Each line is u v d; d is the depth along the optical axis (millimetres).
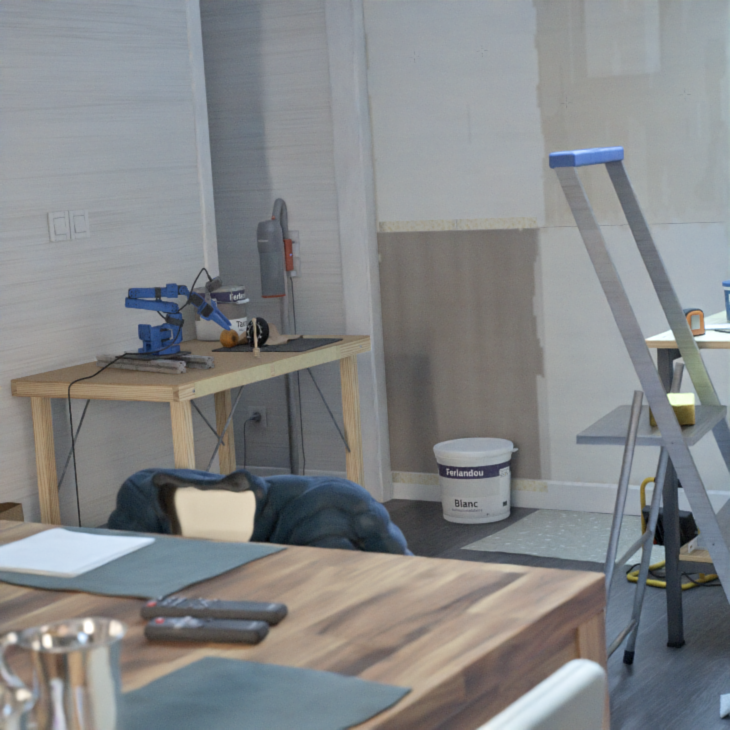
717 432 3904
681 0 5324
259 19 6095
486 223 5798
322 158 6043
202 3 6215
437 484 6040
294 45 6034
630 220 3911
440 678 1739
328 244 6084
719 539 3513
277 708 1672
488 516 5663
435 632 1902
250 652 1869
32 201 4455
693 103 5352
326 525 2426
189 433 4158
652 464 5609
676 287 5473
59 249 4551
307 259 6141
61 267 4559
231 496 2563
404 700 1678
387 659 1814
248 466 6416
